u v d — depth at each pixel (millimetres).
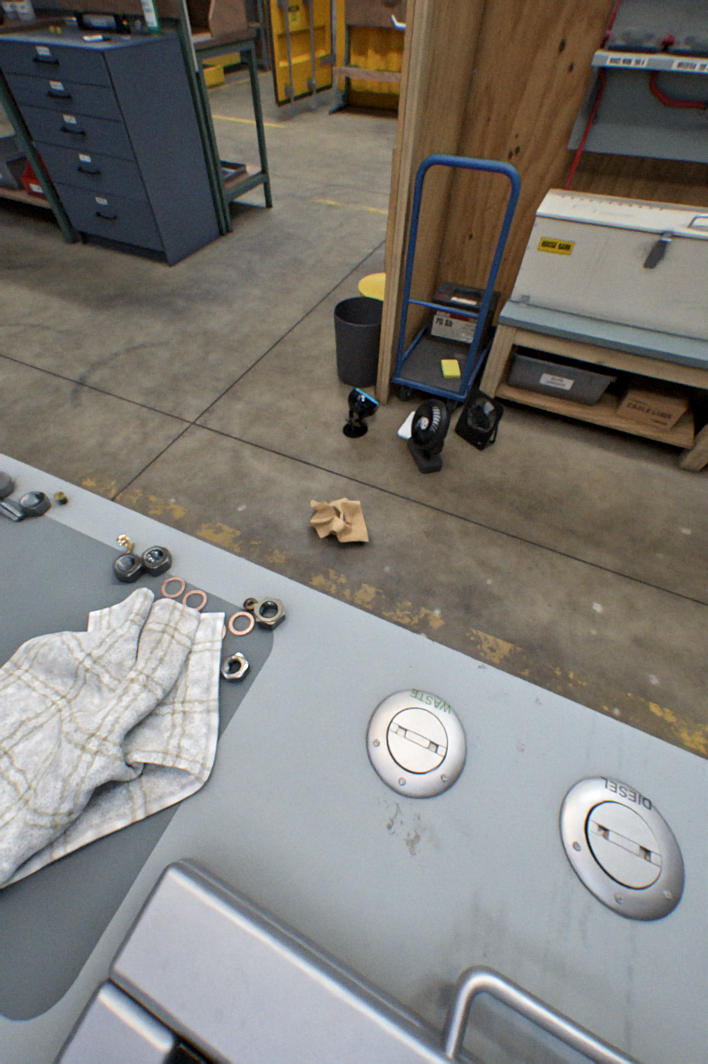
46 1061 253
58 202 2701
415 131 1155
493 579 1364
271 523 1491
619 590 1342
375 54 4873
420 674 386
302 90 4842
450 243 1874
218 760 344
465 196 1730
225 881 296
